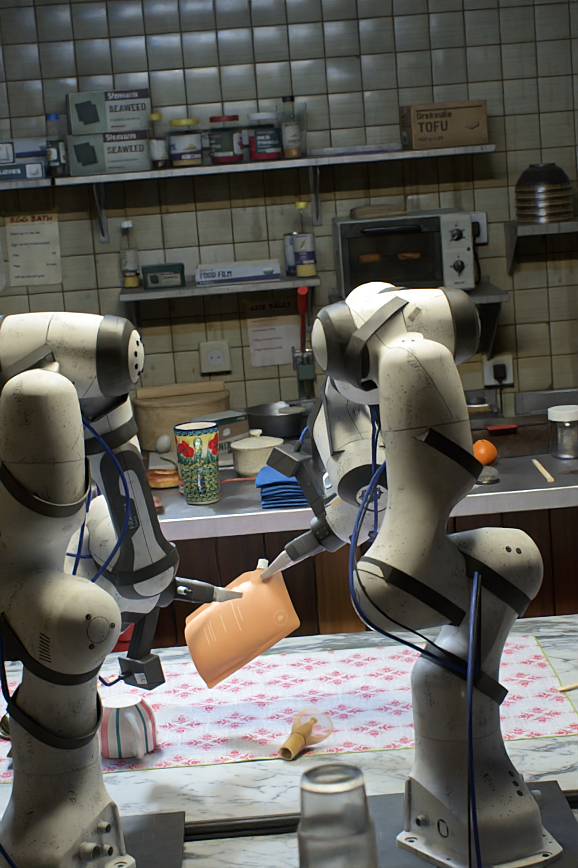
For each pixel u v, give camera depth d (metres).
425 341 2.223
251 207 5.131
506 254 5.172
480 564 2.194
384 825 2.340
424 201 5.152
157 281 4.990
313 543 2.738
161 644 3.524
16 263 5.122
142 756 2.707
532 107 5.119
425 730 2.245
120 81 5.053
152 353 5.190
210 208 5.125
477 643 2.200
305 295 4.567
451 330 2.284
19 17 5.011
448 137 4.904
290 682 3.040
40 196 5.098
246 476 3.661
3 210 5.099
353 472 2.617
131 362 2.241
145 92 4.884
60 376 2.198
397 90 5.095
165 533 3.349
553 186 4.967
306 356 4.729
